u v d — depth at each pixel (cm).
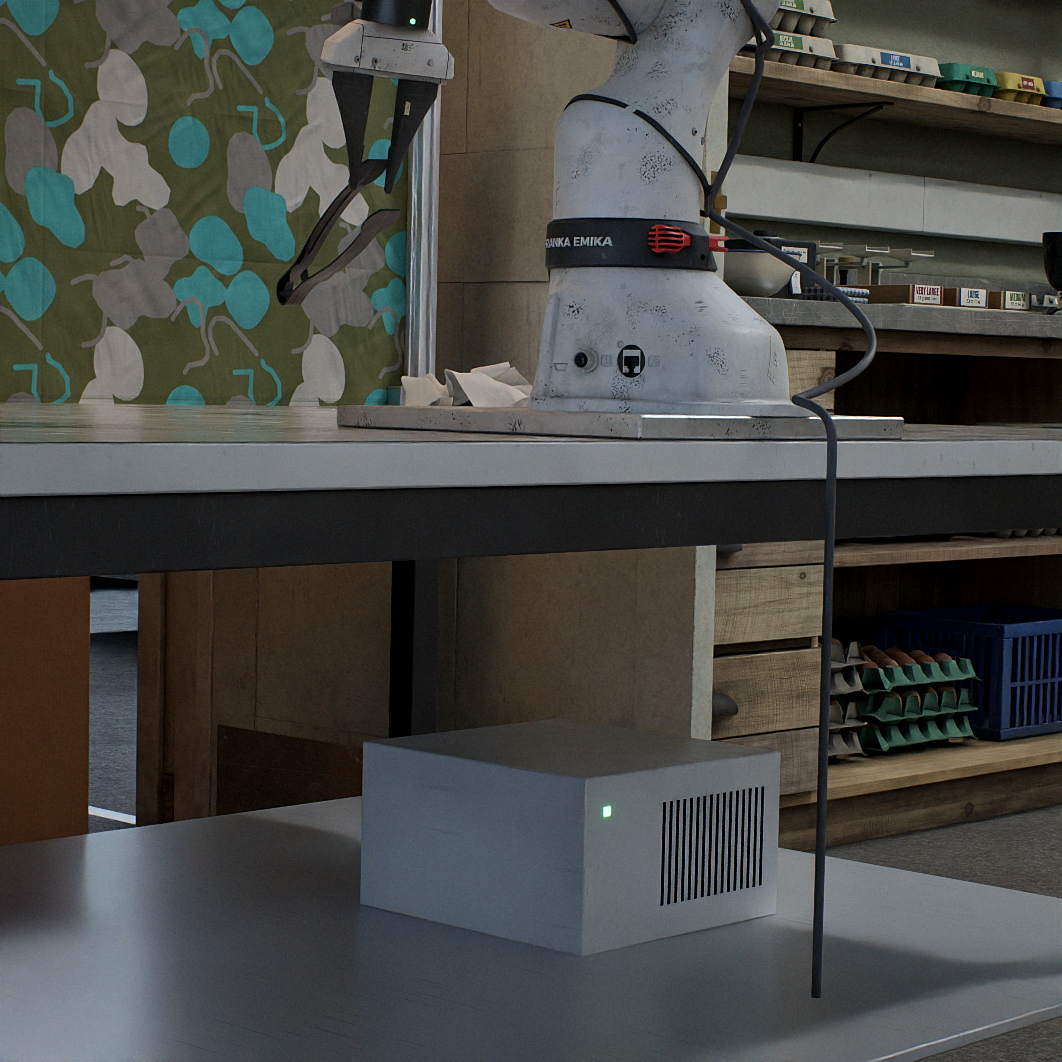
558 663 347.2
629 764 243.1
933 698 459.9
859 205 495.1
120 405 284.3
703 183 188.3
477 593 357.2
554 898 236.9
